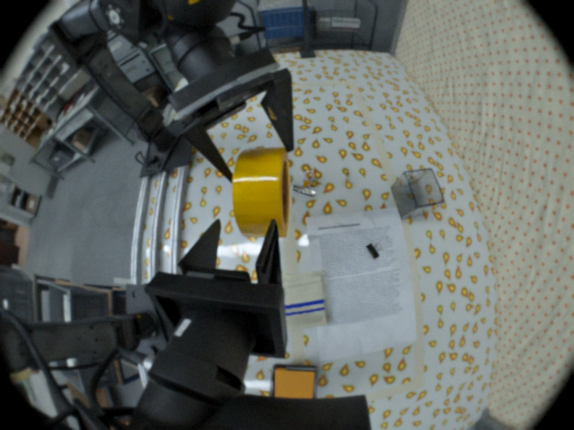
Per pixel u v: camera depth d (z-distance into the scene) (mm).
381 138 456
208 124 178
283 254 393
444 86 394
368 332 328
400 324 324
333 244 389
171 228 413
